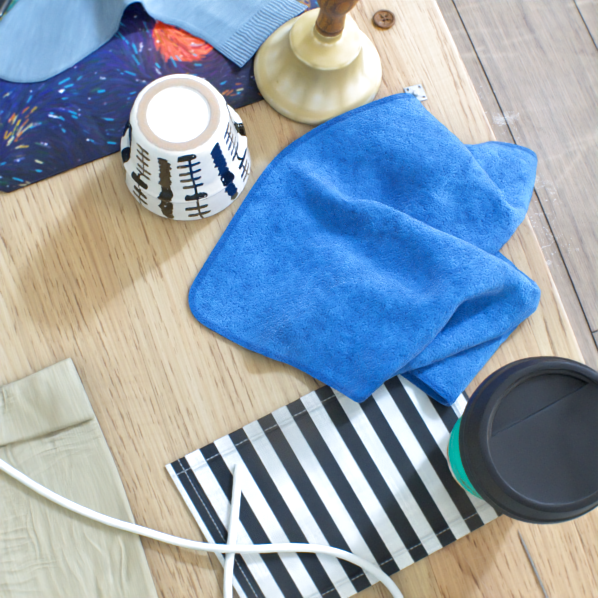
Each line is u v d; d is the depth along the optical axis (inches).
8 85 27.19
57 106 27.09
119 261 26.34
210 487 25.13
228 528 24.93
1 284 26.13
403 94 27.00
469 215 26.03
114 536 24.80
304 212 26.64
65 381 25.30
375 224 26.04
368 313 25.35
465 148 26.27
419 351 25.01
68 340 25.88
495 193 25.90
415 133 26.41
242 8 27.75
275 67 26.67
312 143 27.01
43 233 26.44
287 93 26.74
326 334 25.51
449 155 26.11
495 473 20.15
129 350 25.87
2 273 26.19
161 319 26.06
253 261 26.34
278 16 27.52
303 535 24.95
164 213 26.22
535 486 20.19
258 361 25.91
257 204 26.65
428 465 25.40
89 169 26.84
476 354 25.64
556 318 26.37
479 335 25.47
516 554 25.08
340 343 25.46
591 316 56.77
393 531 25.03
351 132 26.70
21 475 24.89
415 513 25.14
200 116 23.26
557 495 20.17
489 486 20.38
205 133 23.15
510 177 26.70
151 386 25.70
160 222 26.59
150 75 27.35
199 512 24.99
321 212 26.51
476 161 26.61
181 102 23.30
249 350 25.97
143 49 27.51
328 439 25.46
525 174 26.79
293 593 24.64
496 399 20.46
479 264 25.09
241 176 26.05
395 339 25.02
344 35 25.23
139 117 23.15
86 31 27.48
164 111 23.25
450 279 25.05
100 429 25.34
